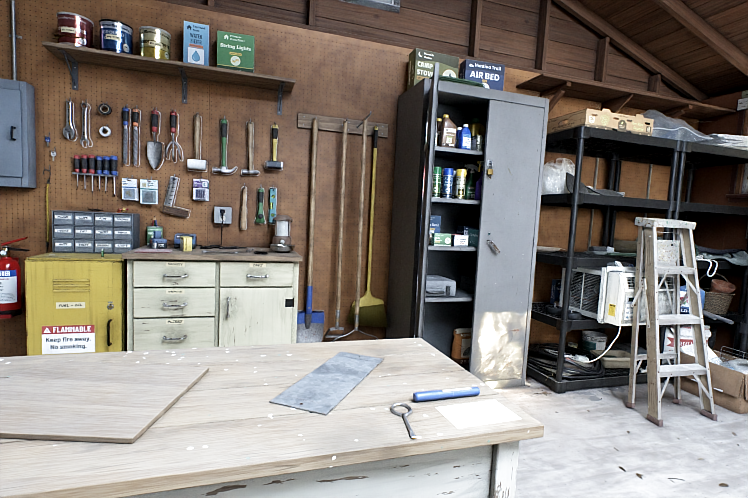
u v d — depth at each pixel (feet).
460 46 10.072
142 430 1.933
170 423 2.049
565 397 8.947
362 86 9.119
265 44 8.421
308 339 9.114
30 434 1.844
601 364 9.857
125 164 7.869
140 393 2.295
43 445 1.810
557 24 10.855
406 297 8.643
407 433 2.068
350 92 9.051
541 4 10.569
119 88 7.716
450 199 8.631
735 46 10.234
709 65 11.167
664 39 10.854
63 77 7.435
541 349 10.402
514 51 10.542
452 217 10.061
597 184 11.401
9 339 7.577
